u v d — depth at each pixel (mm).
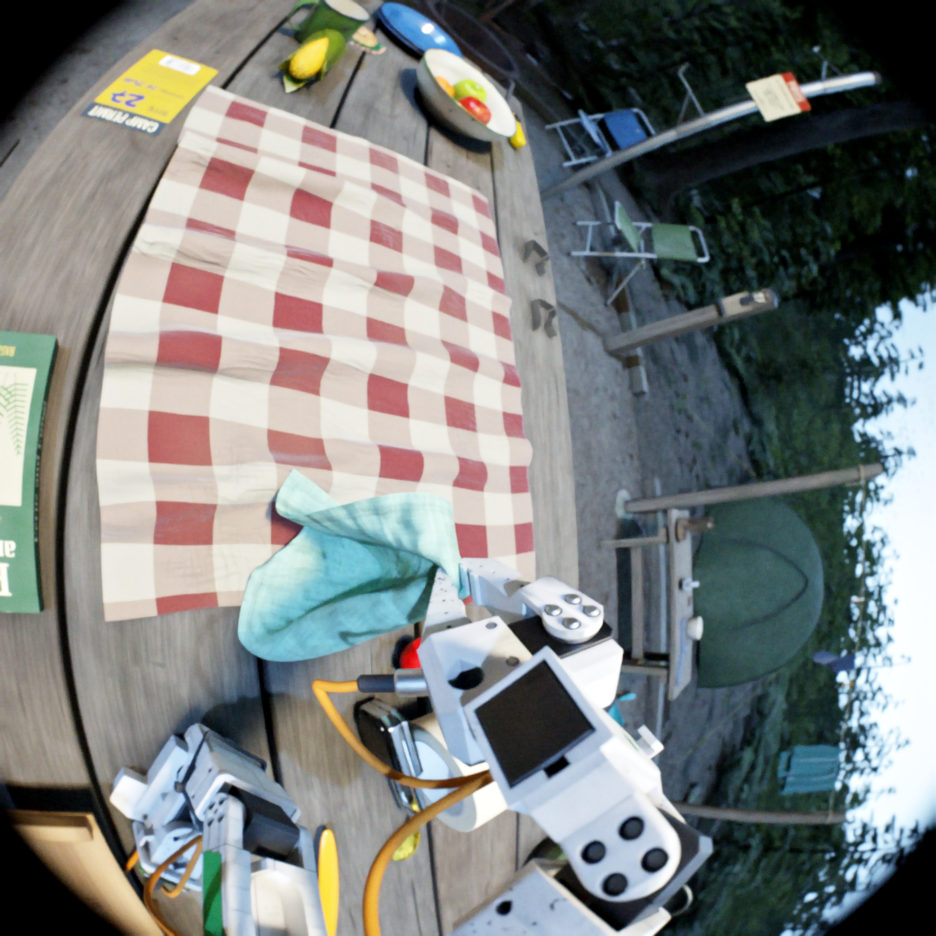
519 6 2850
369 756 128
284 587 283
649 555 2702
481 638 137
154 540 220
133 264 213
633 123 2742
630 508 2442
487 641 135
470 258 519
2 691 106
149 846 114
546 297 655
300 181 315
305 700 278
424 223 460
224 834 102
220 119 264
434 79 430
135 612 200
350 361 344
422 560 242
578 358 2369
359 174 395
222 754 166
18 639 129
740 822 2995
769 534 3571
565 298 2402
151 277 229
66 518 176
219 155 251
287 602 284
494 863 373
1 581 122
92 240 189
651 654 2088
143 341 209
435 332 449
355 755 295
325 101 365
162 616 215
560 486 587
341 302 362
